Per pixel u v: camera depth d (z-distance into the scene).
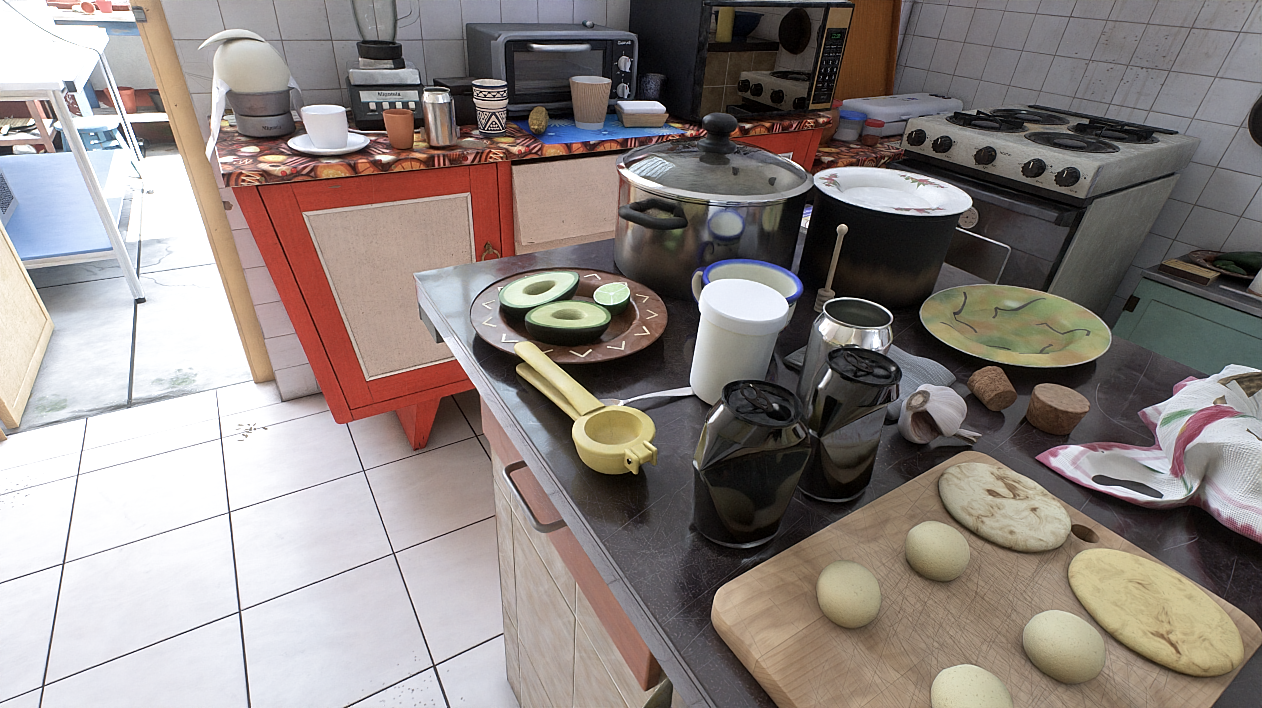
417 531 1.546
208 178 1.678
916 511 0.476
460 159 1.358
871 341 0.517
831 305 0.558
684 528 0.472
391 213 1.360
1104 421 0.617
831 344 0.526
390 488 1.661
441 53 1.691
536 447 0.540
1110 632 0.393
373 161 1.271
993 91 2.293
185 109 1.584
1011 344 0.725
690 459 0.537
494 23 1.665
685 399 0.610
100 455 1.711
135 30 3.448
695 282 0.725
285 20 1.488
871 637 0.385
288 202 1.243
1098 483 0.541
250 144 1.310
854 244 0.765
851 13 1.731
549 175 1.484
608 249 0.907
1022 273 1.704
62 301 2.375
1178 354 1.737
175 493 1.611
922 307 0.761
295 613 1.346
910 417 0.559
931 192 0.814
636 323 0.689
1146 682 0.372
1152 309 1.762
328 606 1.363
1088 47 2.026
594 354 0.632
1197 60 1.819
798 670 0.364
